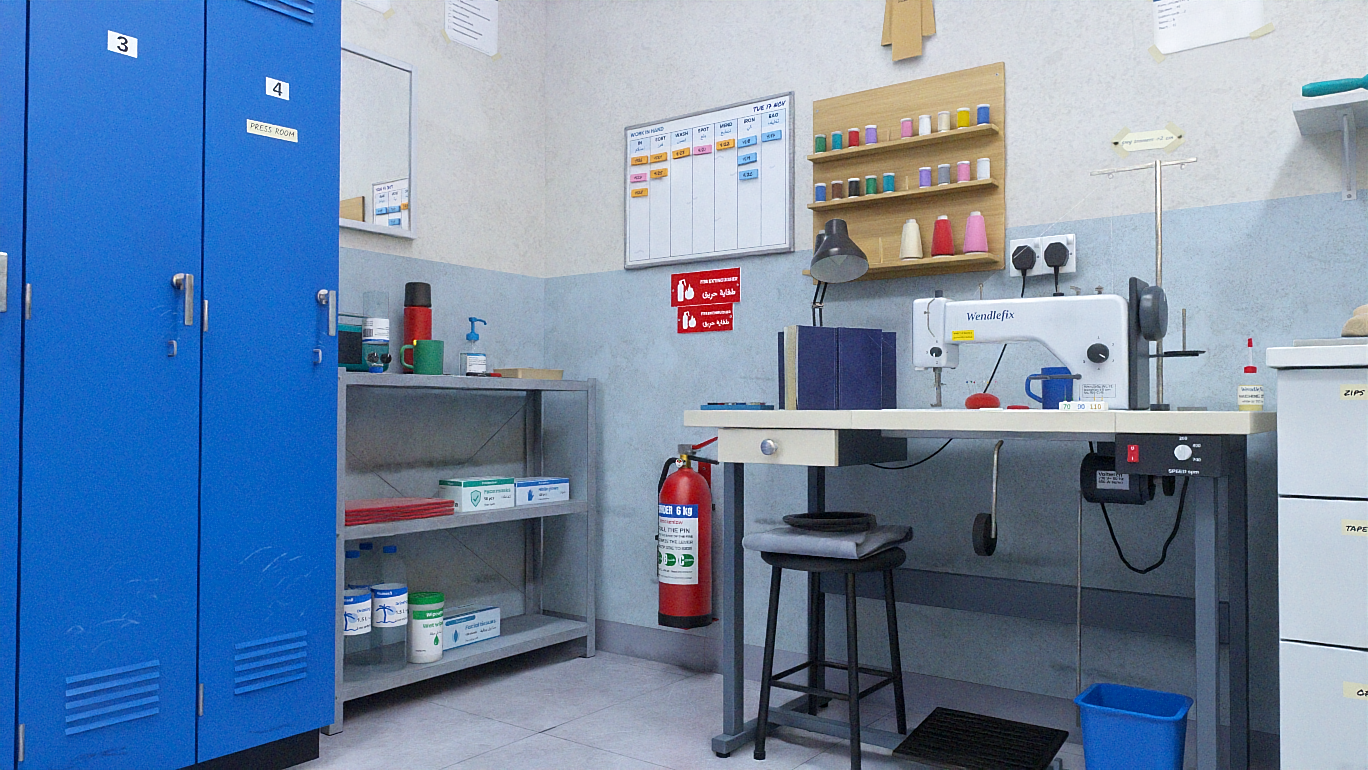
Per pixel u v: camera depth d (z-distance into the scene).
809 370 2.048
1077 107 2.245
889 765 2.086
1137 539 2.154
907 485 2.475
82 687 1.698
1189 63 2.109
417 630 2.529
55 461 1.668
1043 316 1.875
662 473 2.809
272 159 1.994
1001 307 1.923
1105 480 1.920
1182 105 2.115
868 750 2.178
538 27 3.238
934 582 2.287
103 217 1.734
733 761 2.107
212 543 1.886
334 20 2.114
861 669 2.225
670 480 2.730
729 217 2.797
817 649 2.294
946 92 2.417
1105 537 2.193
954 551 2.399
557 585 3.188
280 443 2.002
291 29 2.031
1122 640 2.168
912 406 2.471
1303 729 1.505
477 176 3.017
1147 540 2.141
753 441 2.061
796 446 2.000
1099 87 2.217
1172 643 2.108
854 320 2.571
